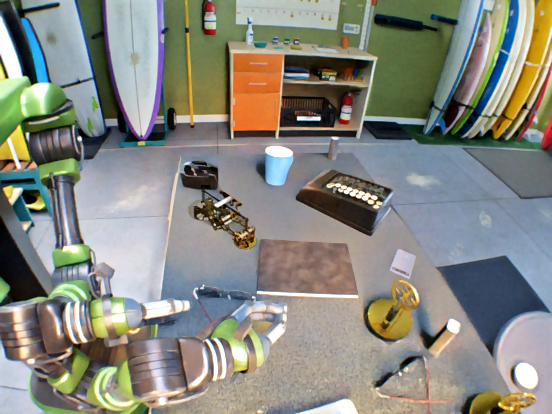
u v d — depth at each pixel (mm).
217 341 411
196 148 2903
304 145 3071
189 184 966
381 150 3100
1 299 425
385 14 2935
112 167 2563
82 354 542
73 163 717
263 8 2773
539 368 561
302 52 2630
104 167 2557
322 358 554
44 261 1662
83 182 2358
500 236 2073
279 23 2884
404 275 725
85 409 491
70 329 349
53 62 2409
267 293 672
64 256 648
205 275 705
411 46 3183
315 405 479
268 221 874
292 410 472
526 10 2548
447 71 3090
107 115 3209
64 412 822
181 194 956
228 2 2706
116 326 379
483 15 2982
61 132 685
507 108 3467
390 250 801
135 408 883
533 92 3159
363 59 2735
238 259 752
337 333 599
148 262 1738
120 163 2622
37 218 1966
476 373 513
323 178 950
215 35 2887
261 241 793
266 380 515
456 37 2896
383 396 483
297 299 665
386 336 568
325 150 3010
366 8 2871
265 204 937
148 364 343
